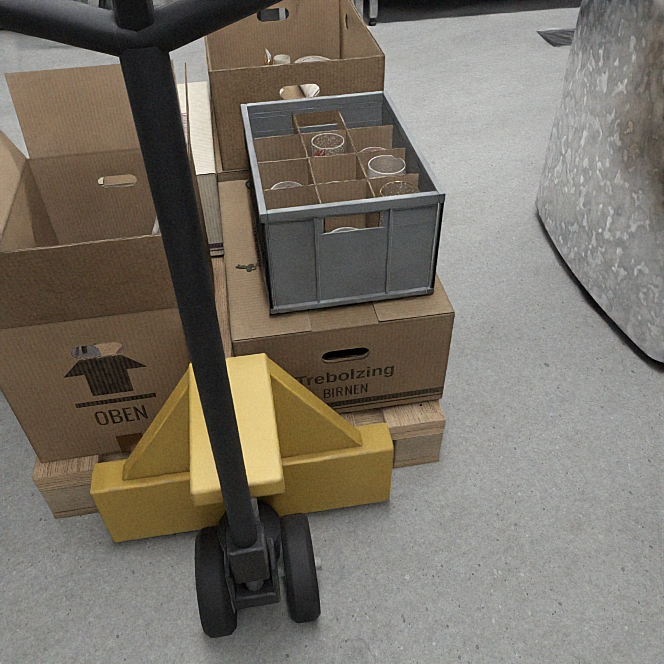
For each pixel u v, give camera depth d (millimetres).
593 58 1583
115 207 1518
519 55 3006
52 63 3054
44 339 1048
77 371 1107
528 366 1604
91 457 1261
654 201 1428
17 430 1495
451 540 1276
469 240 1985
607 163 1566
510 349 1648
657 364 1600
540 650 1126
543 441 1441
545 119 2545
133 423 1218
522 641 1137
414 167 1170
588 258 1711
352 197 1151
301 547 1079
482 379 1577
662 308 1482
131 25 428
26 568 1253
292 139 1259
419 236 1111
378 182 1139
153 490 1155
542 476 1377
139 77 446
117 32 428
